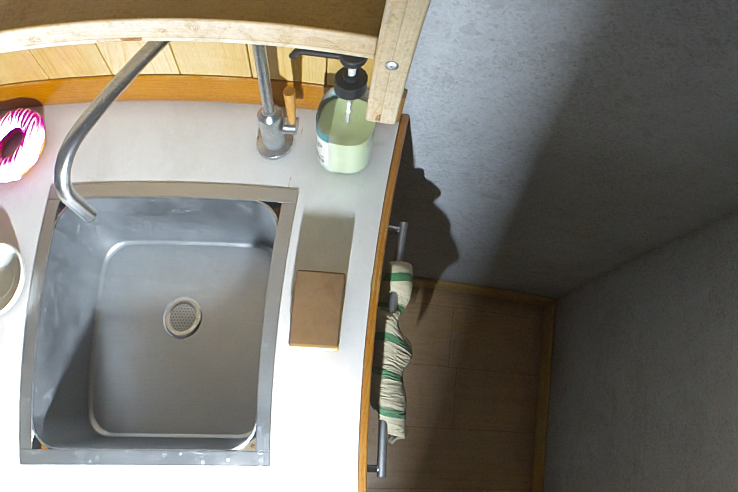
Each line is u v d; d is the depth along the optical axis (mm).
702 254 912
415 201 822
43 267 337
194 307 558
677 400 990
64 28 102
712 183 721
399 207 844
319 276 500
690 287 948
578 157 671
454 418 1506
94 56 249
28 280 329
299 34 179
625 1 347
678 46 409
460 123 572
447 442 1506
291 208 492
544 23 381
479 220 924
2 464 342
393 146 538
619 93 504
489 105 532
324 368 549
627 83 483
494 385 1554
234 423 616
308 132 480
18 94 234
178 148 400
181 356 560
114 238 458
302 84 418
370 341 572
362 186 531
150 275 513
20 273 310
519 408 1606
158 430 557
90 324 467
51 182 317
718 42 395
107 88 167
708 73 450
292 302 516
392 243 1040
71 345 428
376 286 565
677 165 675
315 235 515
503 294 1464
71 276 397
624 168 699
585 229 963
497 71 462
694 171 688
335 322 519
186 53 308
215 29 155
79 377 459
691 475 951
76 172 333
